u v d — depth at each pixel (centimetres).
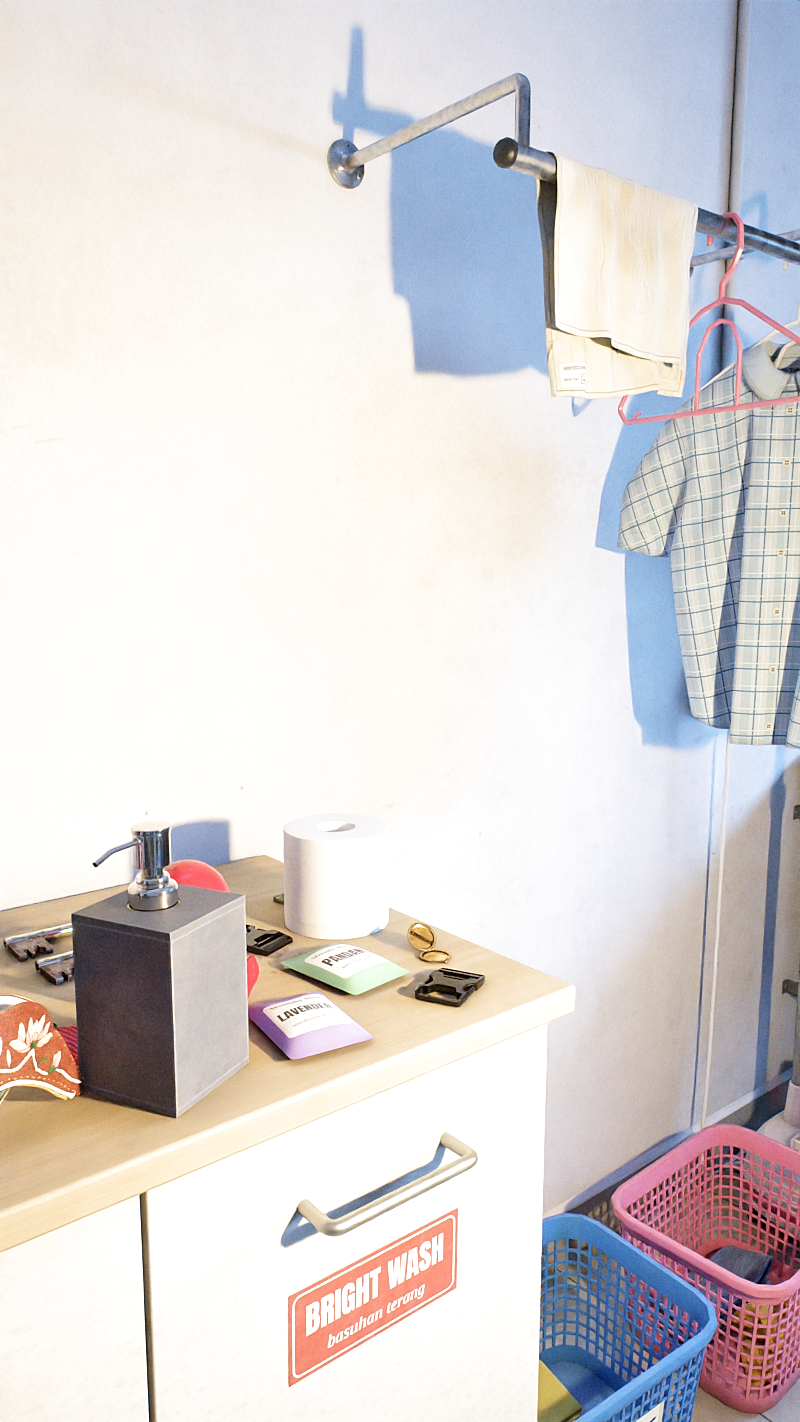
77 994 71.1
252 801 128.4
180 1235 68.8
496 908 159.4
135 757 117.6
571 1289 173.8
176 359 114.9
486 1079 86.4
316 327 125.9
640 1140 192.5
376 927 102.3
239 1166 71.2
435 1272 85.3
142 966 68.0
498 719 154.5
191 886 75.9
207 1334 71.2
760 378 140.8
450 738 148.7
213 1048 71.9
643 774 179.2
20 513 106.1
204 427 118.0
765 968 214.1
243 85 115.9
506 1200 90.1
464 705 149.7
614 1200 160.9
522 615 155.1
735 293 175.6
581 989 175.5
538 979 91.1
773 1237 177.1
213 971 71.2
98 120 106.2
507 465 149.3
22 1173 62.6
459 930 154.8
